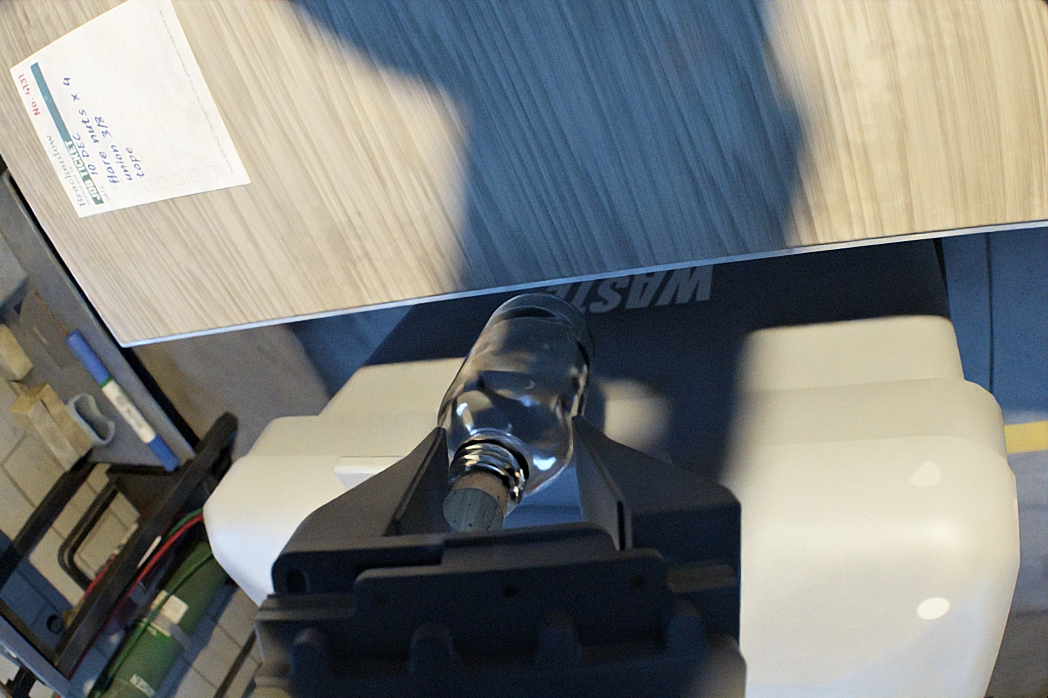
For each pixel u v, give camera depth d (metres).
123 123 0.366
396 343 0.603
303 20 0.297
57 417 2.027
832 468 0.309
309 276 0.392
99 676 1.985
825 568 0.291
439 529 0.189
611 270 0.326
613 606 0.122
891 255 0.456
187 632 2.187
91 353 1.764
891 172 0.254
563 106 0.285
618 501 0.147
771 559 0.303
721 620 0.122
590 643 0.123
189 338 1.900
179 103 0.345
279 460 0.477
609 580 0.121
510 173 0.312
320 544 0.136
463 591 0.122
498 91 0.290
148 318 0.469
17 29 0.349
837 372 0.387
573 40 0.267
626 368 0.463
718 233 0.297
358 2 0.284
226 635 2.714
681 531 0.139
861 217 0.270
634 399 0.404
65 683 1.447
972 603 0.269
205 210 0.387
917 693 0.316
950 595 0.270
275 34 0.305
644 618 0.122
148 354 2.024
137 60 0.336
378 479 0.172
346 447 0.471
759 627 0.317
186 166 0.370
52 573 2.124
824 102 0.248
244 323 0.436
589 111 0.283
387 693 0.119
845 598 0.290
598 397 0.449
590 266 0.328
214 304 0.435
